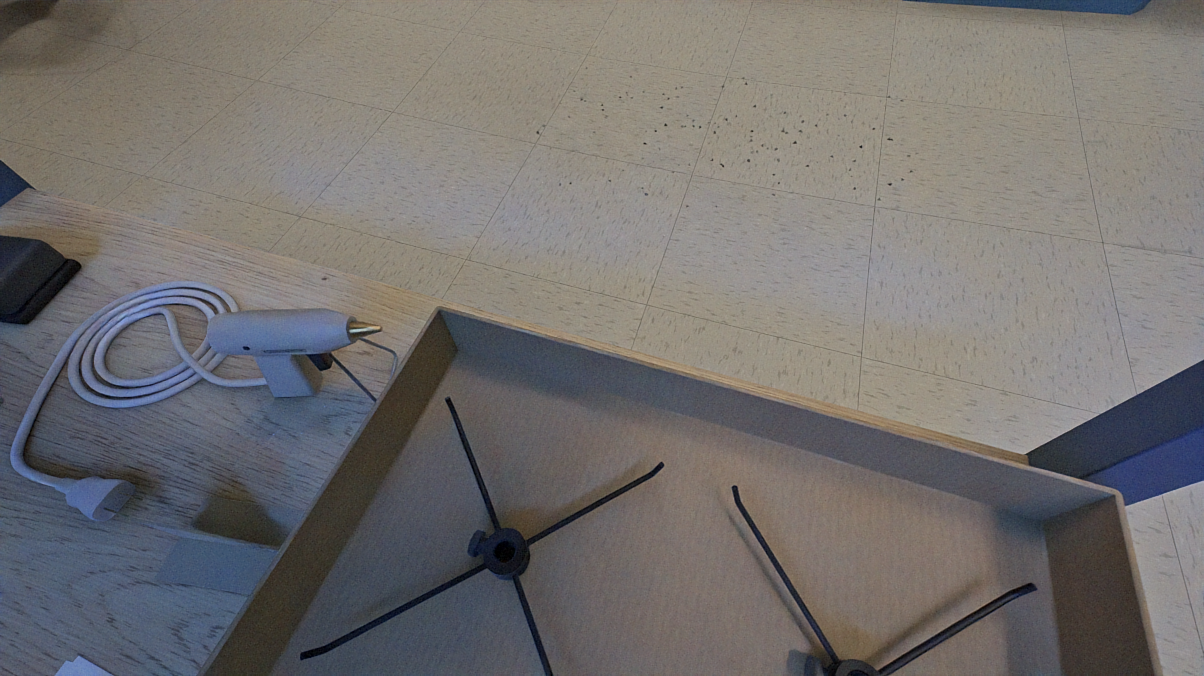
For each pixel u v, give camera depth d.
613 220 0.880
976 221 0.850
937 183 0.899
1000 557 0.394
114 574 0.410
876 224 0.854
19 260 0.525
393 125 1.030
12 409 0.486
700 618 0.375
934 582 0.385
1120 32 1.102
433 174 0.952
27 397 0.492
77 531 0.428
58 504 0.439
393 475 0.437
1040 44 1.095
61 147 1.000
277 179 0.950
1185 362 0.707
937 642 0.352
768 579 0.387
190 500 0.437
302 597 0.377
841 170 0.926
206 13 1.250
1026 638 0.368
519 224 0.880
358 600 0.388
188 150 0.994
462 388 0.479
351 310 0.536
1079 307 0.756
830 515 0.411
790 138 0.978
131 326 0.532
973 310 0.759
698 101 1.048
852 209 0.874
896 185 0.900
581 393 0.473
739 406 0.415
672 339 0.746
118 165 0.972
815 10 1.206
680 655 0.364
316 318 0.404
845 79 1.066
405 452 0.448
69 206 0.623
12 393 0.495
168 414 0.479
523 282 0.811
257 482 0.442
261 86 1.100
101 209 0.620
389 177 0.949
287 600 0.362
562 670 0.361
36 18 1.236
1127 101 0.989
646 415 0.459
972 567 0.391
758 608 0.378
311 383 0.469
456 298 0.797
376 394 0.483
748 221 0.868
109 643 0.386
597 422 0.457
